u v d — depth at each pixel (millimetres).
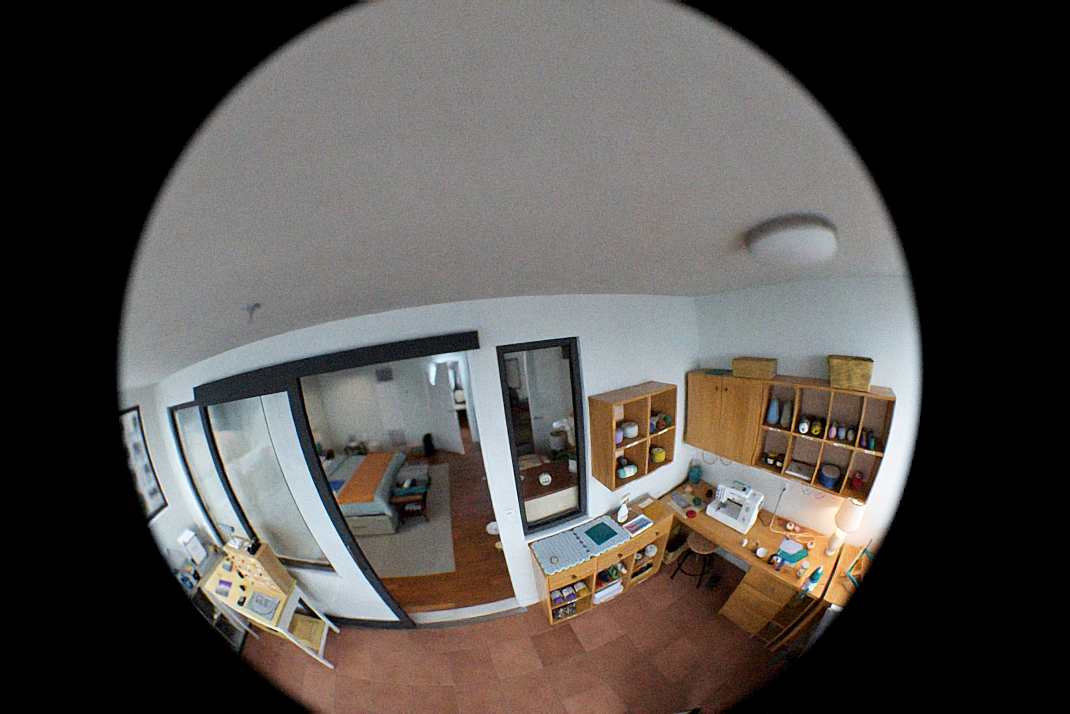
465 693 544
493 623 1264
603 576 1328
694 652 532
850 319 428
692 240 526
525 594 1444
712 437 1432
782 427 902
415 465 3359
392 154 189
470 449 5175
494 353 1253
